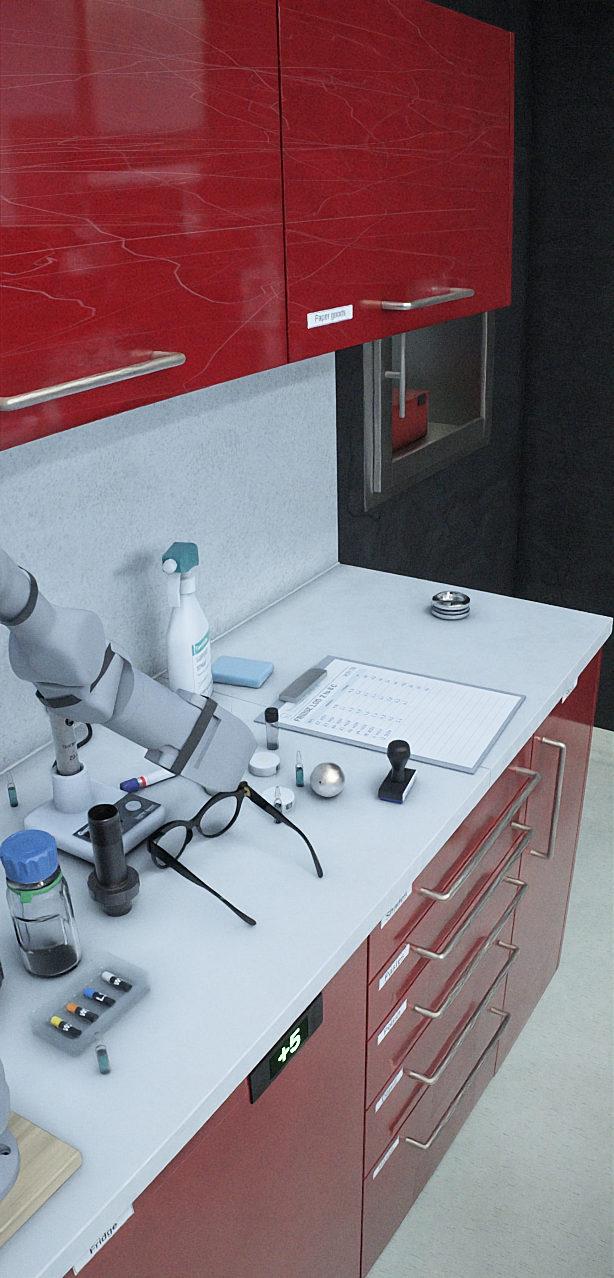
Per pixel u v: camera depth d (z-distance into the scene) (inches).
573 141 91.04
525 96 89.93
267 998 36.26
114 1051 33.95
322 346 43.92
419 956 48.62
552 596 112.15
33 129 27.61
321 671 59.28
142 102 31.05
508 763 52.38
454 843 49.17
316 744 52.77
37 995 36.48
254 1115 36.65
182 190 33.82
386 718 54.74
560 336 100.00
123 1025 35.10
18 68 26.48
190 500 59.62
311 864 43.55
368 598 70.43
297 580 72.20
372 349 74.68
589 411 101.51
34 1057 33.65
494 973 62.15
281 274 40.06
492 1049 67.07
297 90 37.99
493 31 51.86
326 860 43.78
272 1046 35.52
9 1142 28.93
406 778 48.38
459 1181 66.12
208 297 36.48
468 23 49.12
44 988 36.83
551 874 69.27
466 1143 69.14
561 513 107.71
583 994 82.32
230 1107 34.78
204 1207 34.82
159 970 37.72
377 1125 49.56
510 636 64.10
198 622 55.27
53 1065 33.33
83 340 31.62
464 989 57.06
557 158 92.59
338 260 43.47
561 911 75.36
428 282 51.33
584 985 83.29
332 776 47.36
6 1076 32.82
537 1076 74.51
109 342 32.66
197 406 58.18
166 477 57.24
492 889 51.94
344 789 48.83
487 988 61.58
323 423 70.59
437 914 49.47
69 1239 26.99
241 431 62.46
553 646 62.57
